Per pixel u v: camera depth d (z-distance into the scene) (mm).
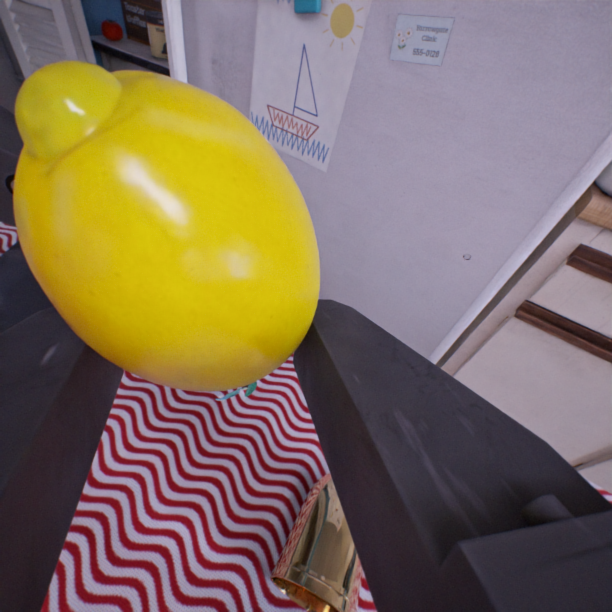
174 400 426
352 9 453
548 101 403
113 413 403
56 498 56
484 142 462
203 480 368
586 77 375
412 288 669
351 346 80
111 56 1140
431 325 698
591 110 388
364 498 59
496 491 50
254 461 389
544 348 787
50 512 54
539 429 936
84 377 68
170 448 386
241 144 51
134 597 297
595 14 345
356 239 672
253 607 304
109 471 361
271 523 350
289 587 311
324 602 307
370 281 717
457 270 595
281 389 459
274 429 419
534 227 490
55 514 55
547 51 379
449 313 657
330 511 304
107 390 83
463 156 486
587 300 676
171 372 60
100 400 78
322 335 83
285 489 374
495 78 417
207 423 412
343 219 661
